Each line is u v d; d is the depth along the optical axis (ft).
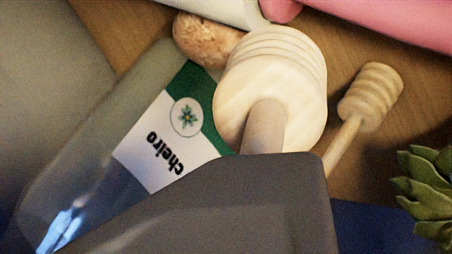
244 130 0.522
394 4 1.024
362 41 1.271
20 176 1.602
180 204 0.297
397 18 1.024
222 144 1.451
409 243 2.648
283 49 0.529
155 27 1.533
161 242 0.281
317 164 0.316
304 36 0.580
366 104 1.235
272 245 0.277
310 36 1.326
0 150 1.567
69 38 1.660
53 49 1.635
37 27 1.605
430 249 2.745
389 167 1.459
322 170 0.314
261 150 0.434
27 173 1.613
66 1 1.648
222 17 1.127
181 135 1.386
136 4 1.513
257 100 0.513
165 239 0.282
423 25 1.010
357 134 1.440
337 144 1.223
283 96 0.513
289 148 0.522
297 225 0.281
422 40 1.025
